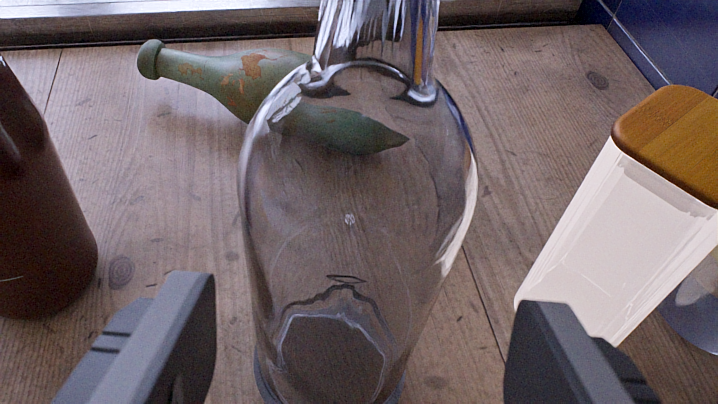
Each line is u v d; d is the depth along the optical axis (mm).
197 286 92
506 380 99
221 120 481
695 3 467
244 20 560
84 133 467
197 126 475
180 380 80
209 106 492
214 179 436
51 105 490
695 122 253
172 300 88
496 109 496
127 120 479
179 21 553
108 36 558
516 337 95
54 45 560
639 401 76
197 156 452
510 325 359
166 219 410
